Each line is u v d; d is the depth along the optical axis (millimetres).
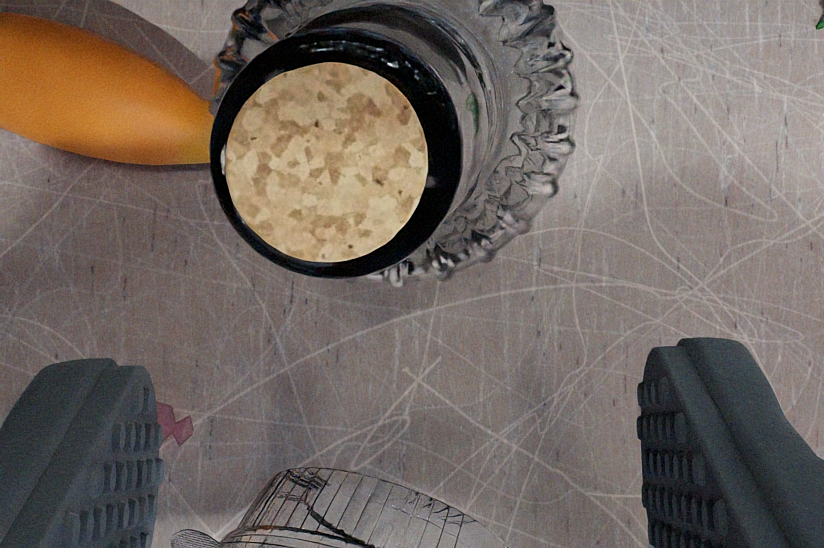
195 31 453
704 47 468
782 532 101
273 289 455
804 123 471
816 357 470
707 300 467
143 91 413
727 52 468
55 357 448
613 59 465
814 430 470
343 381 456
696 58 467
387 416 458
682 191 467
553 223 463
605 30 465
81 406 122
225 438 453
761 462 111
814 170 471
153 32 452
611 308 464
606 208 464
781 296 470
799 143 470
